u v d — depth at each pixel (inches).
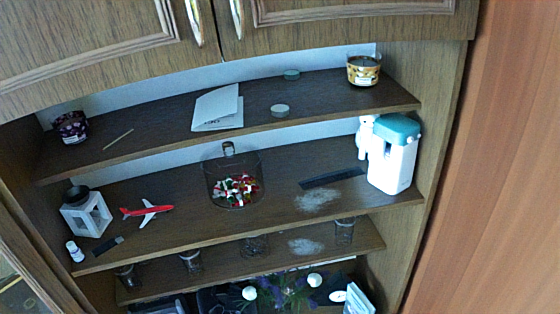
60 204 38.57
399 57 30.78
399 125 31.12
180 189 41.63
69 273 37.30
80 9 17.91
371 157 35.32
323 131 42.57
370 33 21.07
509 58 20.08
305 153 42.02
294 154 42.17
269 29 20.56
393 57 31.75
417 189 36.61
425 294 45.22
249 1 18.94
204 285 50.16
